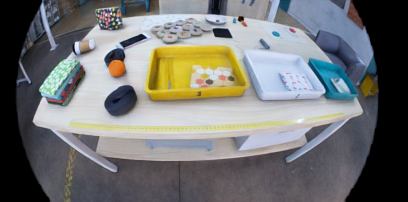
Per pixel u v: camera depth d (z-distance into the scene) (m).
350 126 1.257
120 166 0.982
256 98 0.441
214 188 0.933
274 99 0.433
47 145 0.942
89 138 1.093
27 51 2.358
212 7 1.272
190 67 0.511
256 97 0.444
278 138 0.778
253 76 0.472
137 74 0.484
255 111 0.409
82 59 0.541
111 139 0.834
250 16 2.280
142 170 0.985
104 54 0.561
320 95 0.438
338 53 1.450
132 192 0.866
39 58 1.957
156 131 0.356
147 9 2.986
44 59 1.907
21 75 1.611
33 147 0.859
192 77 0.460
